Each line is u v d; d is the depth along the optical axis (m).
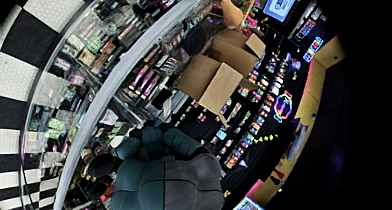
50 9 0.276
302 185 0.827
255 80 1.432
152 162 0.112
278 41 1.365
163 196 0.076
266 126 1.426
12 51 0.234
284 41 1.370
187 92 0.323
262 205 1.249
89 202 0.327
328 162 0.583
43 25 0.307
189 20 0.168
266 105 1.456
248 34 0.410
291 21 0.276
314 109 1.109
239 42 0.281
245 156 1.477
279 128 1.341
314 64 1.108
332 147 0.594
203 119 1.626
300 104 1.237
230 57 0.319
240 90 1.470
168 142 0.169
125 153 0.140
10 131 0.403
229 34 0.304
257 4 0.255
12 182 0.472
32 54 0.354
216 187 0.107
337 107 0.643
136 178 0.111
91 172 0.199
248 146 1.484
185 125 1.827
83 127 0.156
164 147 0.197
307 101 1.180
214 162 0.110
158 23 0.142
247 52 0.260
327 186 0.458
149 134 0.174
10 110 0.366
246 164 1.437
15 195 0.507
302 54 1.212
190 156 0.139
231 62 0.332
